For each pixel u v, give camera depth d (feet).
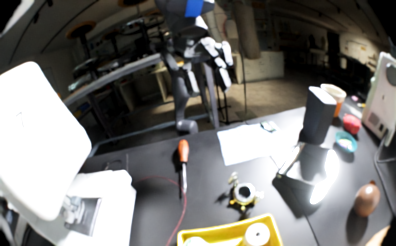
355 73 5.534
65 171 0.270
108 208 0.429
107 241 0.308
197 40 0.682
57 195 0.206
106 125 5.653
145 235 0.550
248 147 0.936
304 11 7.946
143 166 1.022
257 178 0.719
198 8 0.559
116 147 5.955
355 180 0.367
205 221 0.584
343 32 7.843
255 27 7.879
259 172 0.749
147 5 6.394
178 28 0.614
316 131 0.670
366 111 0.538
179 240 0.450
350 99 1.064
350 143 0.543
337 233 0.233
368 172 0.312
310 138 0.759
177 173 0.899
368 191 0.173
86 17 4.401
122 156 1.176
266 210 0.542
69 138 0.320
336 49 14.411
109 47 8.431
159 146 1.203
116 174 0.599
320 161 0.632
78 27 1.955
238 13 3.318
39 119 0.193
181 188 0.789
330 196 0.421
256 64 8.620
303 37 11.632
